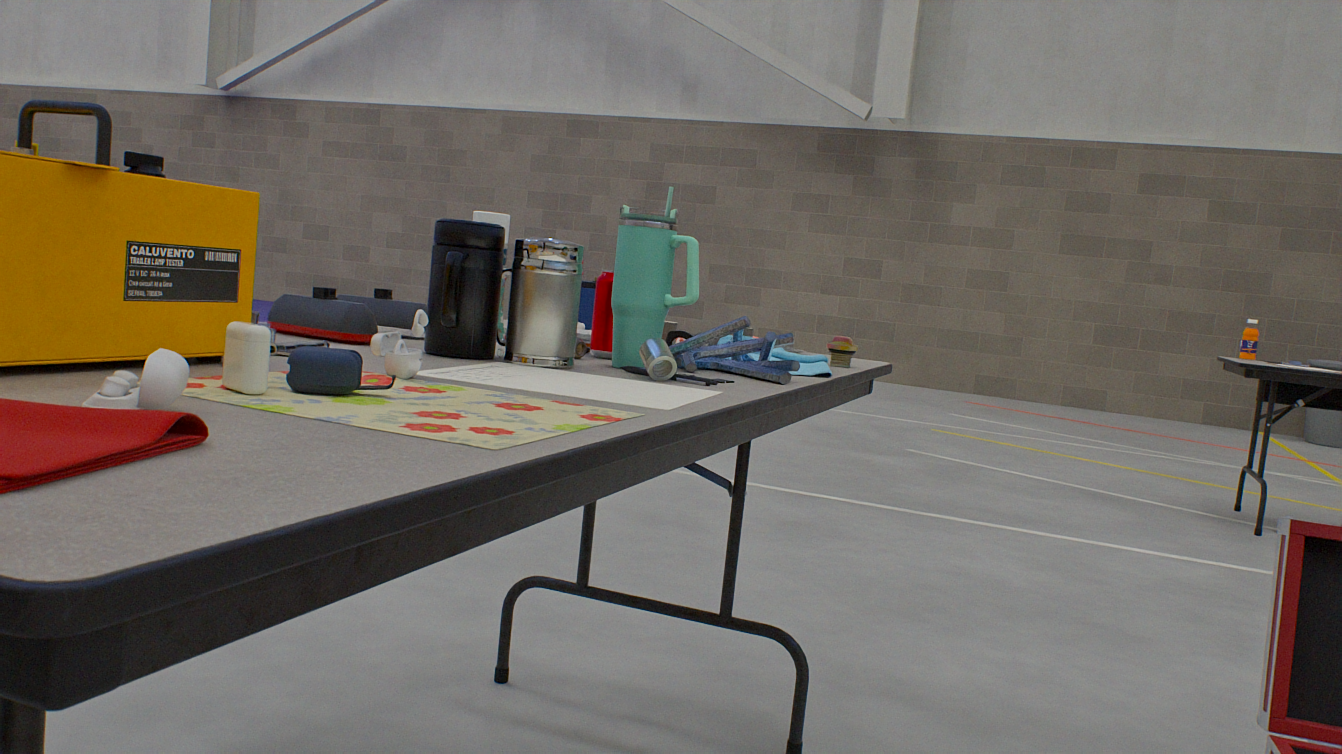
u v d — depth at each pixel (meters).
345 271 12.966
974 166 10.380
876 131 10.688
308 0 13.128
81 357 0.856
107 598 0.383
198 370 0.943
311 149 13.049
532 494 0.760
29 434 0.577
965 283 10.464
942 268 10.532
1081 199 10.062
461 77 12.406
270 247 13.335
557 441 0.767
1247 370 4.614
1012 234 10.290
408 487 0.572
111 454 0.544
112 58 14.242
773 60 10.658
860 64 10.830
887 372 2.007
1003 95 10.370
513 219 12.142
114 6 14.182
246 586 0.496
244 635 0.499
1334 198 9.351
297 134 13.110
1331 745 1.781
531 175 12.036
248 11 13.446
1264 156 9.521
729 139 11.218
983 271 10.400
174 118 13.759
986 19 10.417
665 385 1.219
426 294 12.588
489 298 1.292
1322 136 9.462
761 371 1.407
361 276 12.890
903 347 10.702
